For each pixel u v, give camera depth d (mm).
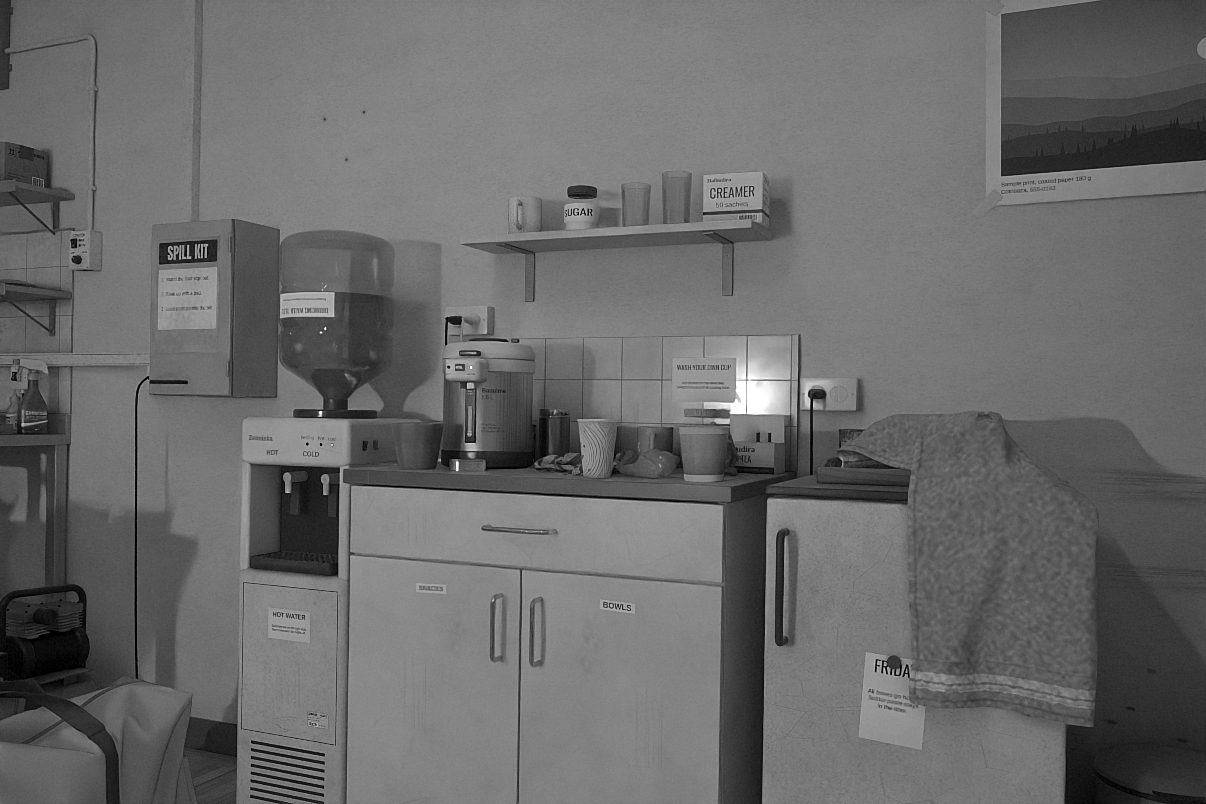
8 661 2742
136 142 3083
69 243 3178
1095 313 2060
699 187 2388
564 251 2523
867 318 2236
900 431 1842
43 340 3219
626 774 1910
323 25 2815
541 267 2547
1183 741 1992
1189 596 1991
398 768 2106
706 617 1852
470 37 2632
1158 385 2015
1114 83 2048
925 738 1663
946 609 1627
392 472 2111
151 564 3044
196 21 2963
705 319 2380
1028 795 1602
